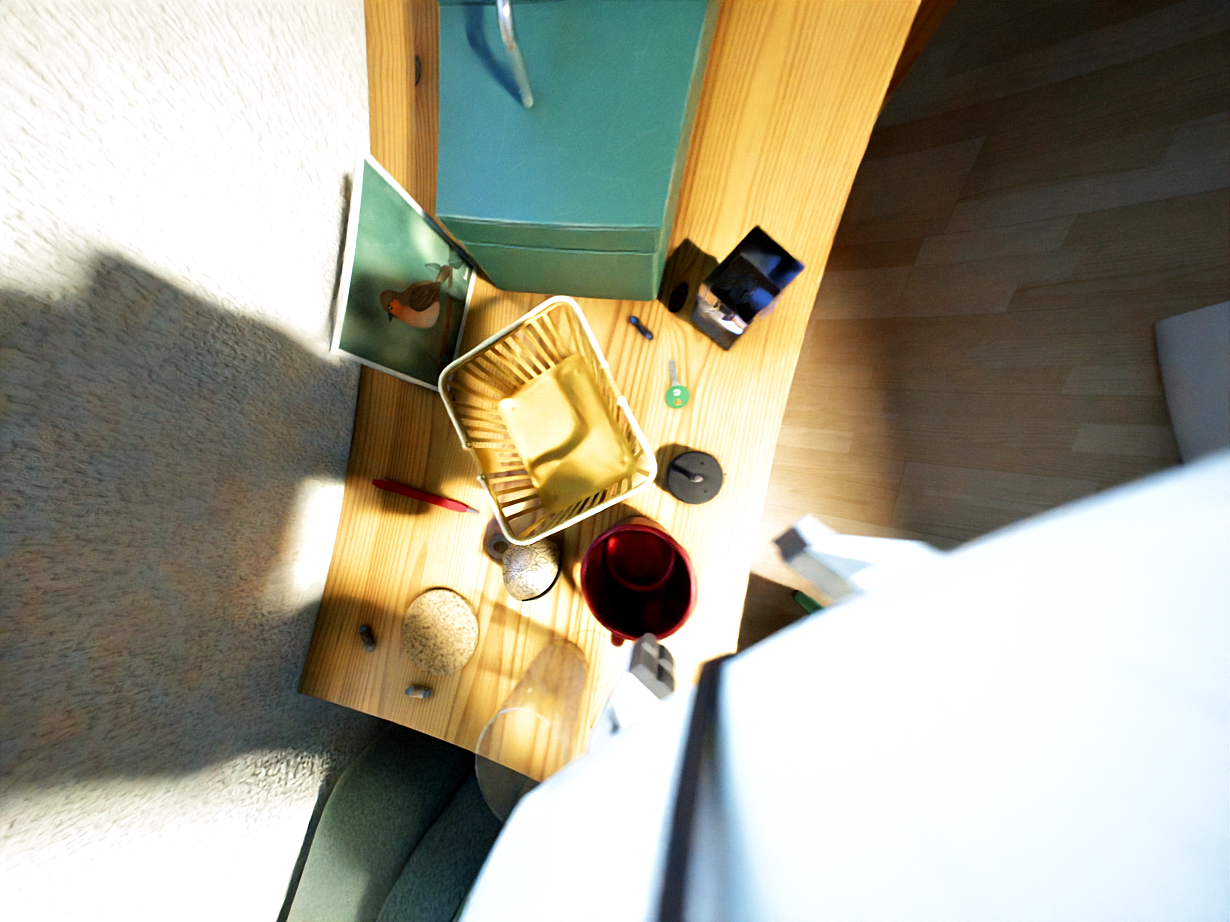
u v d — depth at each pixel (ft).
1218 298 2.609
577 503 1.017
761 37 0.903
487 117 0.749
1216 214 2.620
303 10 1.020
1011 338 2.756
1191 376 2.460
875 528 2.917
